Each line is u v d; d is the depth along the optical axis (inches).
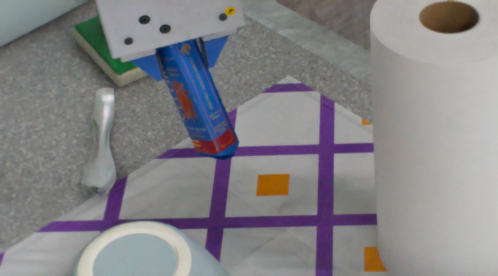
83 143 43.88
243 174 41.68
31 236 40.23
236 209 40.33
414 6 32.80
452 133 32.16
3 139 44.50
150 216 40.45
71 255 39.35
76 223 40.52
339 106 44.12
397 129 32.98
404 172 33.82
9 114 45.66
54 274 38.74
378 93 33.07
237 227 39.64
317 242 38.76
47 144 44.03
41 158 43.43
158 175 42.05
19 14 49.00
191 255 35.27
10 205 41.59
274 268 38.03
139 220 40.35
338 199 40.24
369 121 43.33
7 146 44.15
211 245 39.10
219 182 41.47
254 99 44.92
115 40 32.88
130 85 46.38
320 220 39.54
